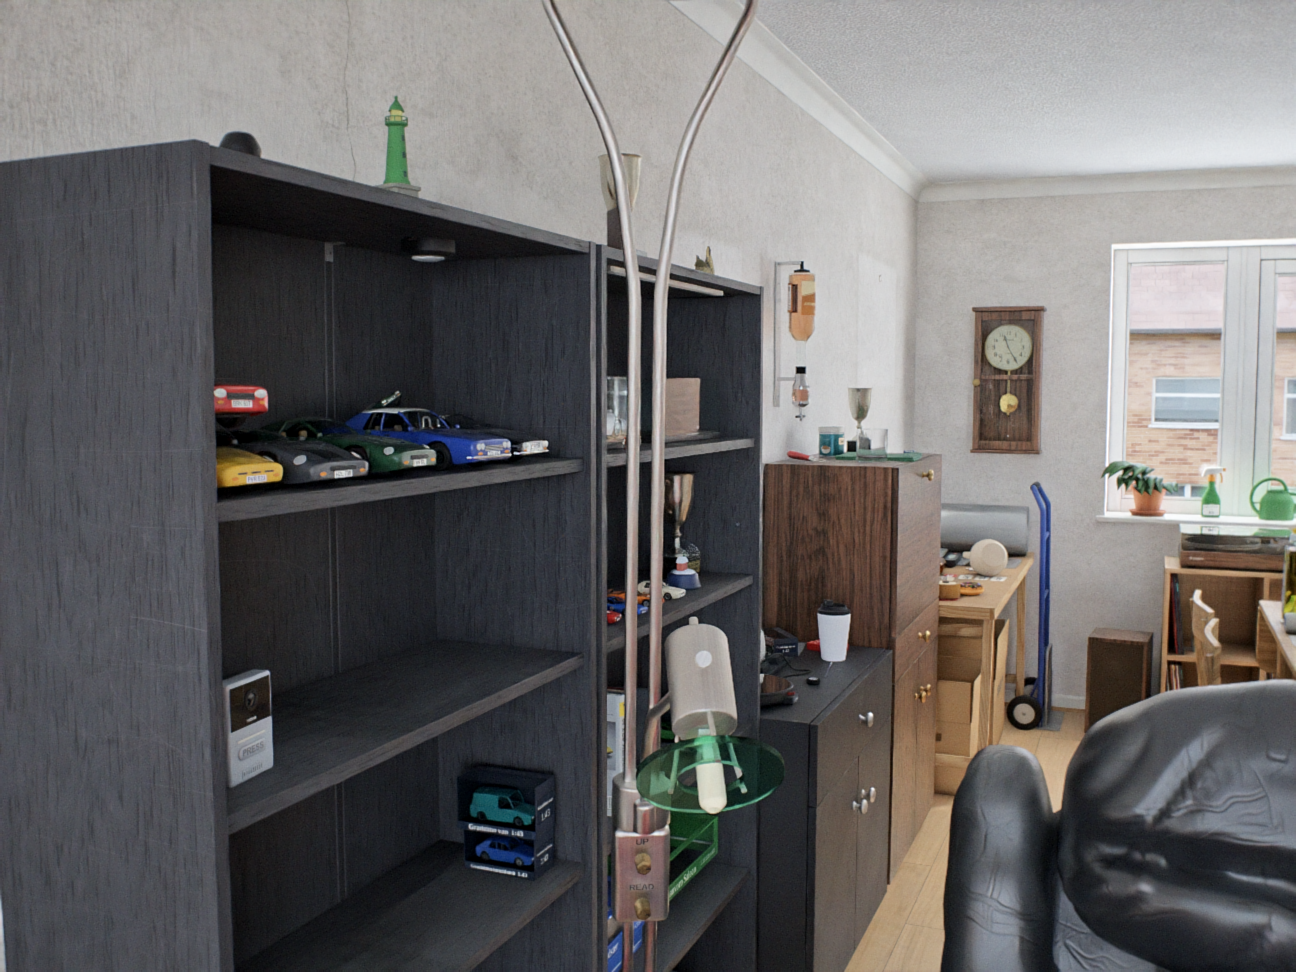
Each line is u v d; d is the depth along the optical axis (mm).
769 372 3516
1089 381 5386
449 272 1822
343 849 1668
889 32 3178
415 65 1799
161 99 1338
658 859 1219
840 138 4192
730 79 3120
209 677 1047
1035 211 5420
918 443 5698
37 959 1159
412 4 1785
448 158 1893
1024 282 5462
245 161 1070
